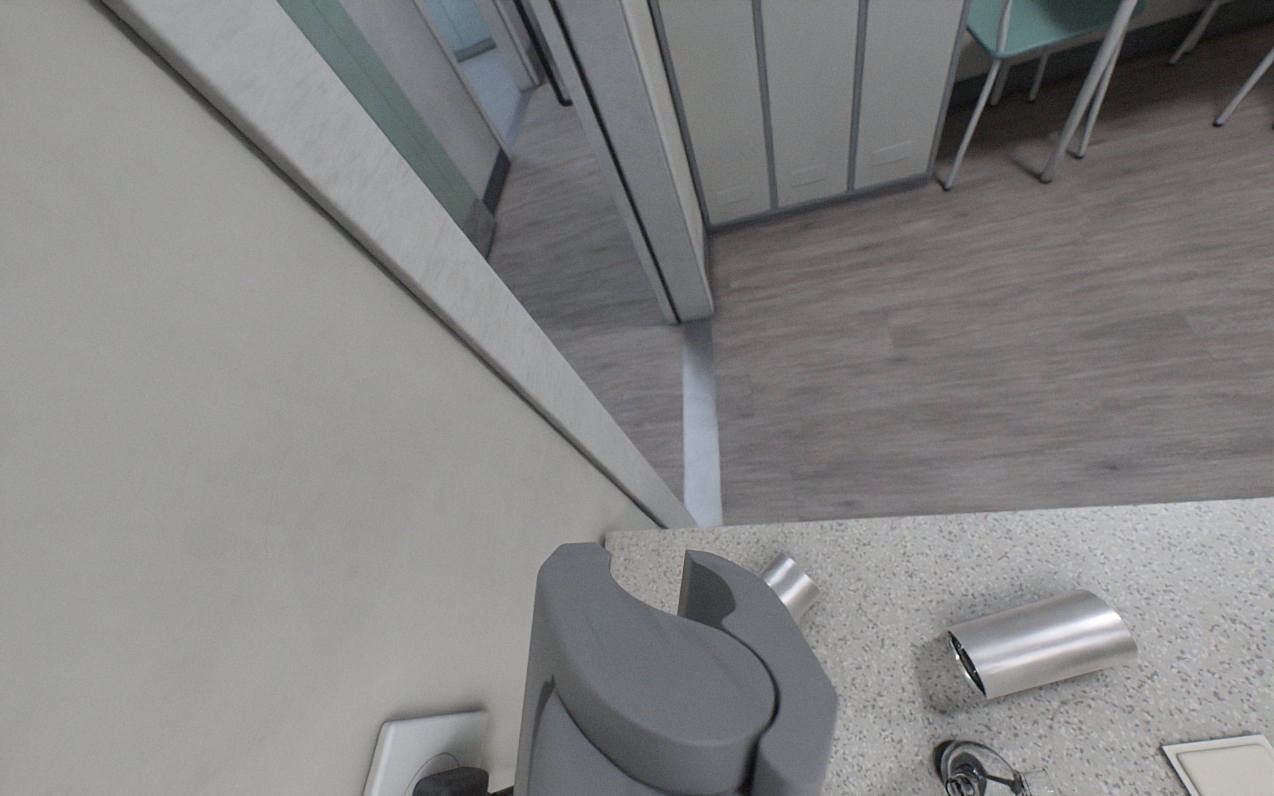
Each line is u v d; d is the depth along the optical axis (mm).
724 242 1991
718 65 1445
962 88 1885
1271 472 1042
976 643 328
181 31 176
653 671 103
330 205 232
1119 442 1163
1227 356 1183
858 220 1812
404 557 256
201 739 162
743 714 93
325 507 216
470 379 331
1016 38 1381
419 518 270
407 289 284
